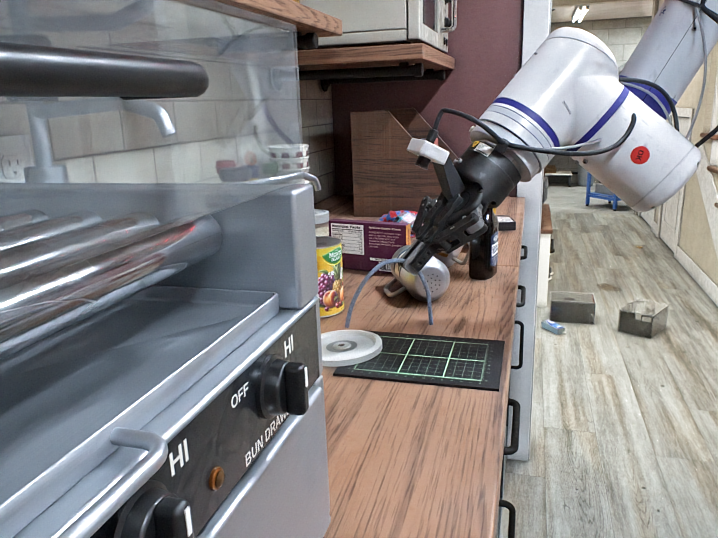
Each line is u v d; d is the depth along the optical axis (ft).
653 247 15.811
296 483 1.095
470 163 2.312
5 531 0.535
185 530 0.632
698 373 8.670
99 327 1.046
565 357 9.351
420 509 1.454
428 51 4.391
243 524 0.890
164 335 0.998
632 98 2.292
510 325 2.608
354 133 5.028
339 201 6.063
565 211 21.139
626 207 21.492
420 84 6.003
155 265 0.918
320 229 4.521
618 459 6.696
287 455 1.047
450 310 2.819
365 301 2.988
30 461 0.649
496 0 5.613
